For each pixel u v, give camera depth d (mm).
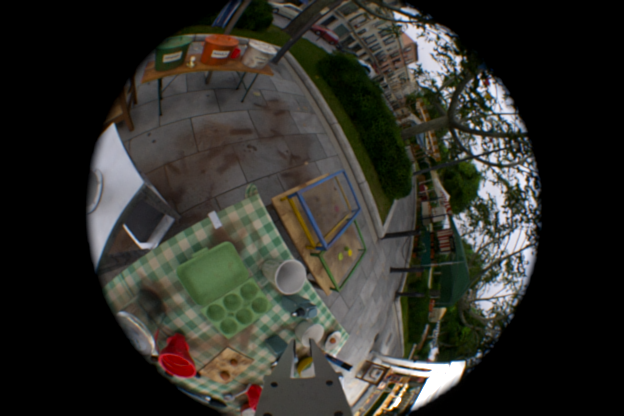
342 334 482
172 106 582
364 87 1978
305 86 1947
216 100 894
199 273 229
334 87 2359
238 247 312
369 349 1831
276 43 1550
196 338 159
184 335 141
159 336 88
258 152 1171
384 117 2092
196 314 190
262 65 732
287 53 1680
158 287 146
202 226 260
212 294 227
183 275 197
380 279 2369
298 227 766
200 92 763
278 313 333
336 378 58
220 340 199
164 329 110
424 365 992
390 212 2961
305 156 1578
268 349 270
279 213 704
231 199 951
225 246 286
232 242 304
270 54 630
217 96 898
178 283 187
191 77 651
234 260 294
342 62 1855
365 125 2421
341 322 1456
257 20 811
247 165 1081
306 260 757
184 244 222
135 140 375
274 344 257
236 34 853
